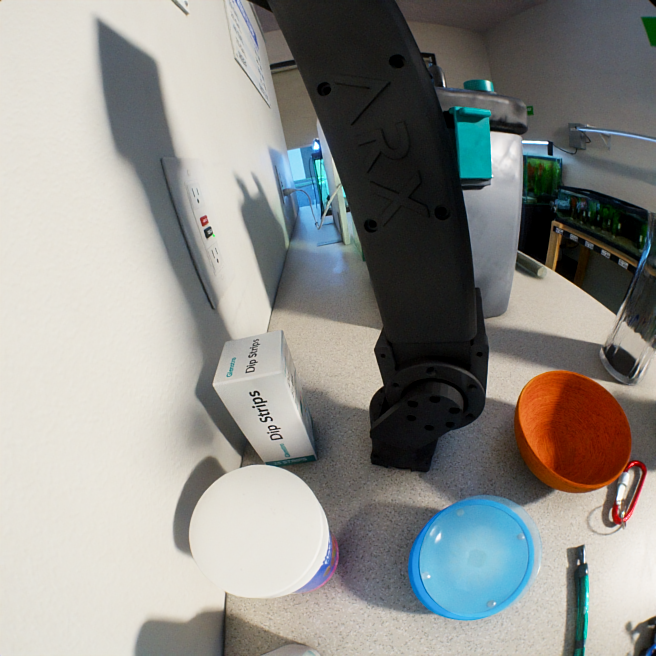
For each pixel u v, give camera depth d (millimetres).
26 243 60
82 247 95
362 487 201
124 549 77
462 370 121
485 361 114
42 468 54
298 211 1505
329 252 718
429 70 209
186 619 84
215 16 248
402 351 139
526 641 56
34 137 50
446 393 125
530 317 336
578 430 166
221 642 94
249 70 515
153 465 123
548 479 125
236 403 175
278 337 195
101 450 90
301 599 127
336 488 204
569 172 1372
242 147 426
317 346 376
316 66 70
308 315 452
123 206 127
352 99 75
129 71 103
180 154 200
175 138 188
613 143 806
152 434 131
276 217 714
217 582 81
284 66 1753
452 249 95
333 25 56
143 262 149
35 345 65
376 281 119
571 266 1598
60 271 81
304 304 488
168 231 182
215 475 188
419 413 138
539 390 195
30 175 55
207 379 216
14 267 55
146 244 153
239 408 178
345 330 397
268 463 224
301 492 120
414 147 78
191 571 114
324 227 997
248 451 249
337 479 211
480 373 119
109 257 116
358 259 635
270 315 483
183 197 199
